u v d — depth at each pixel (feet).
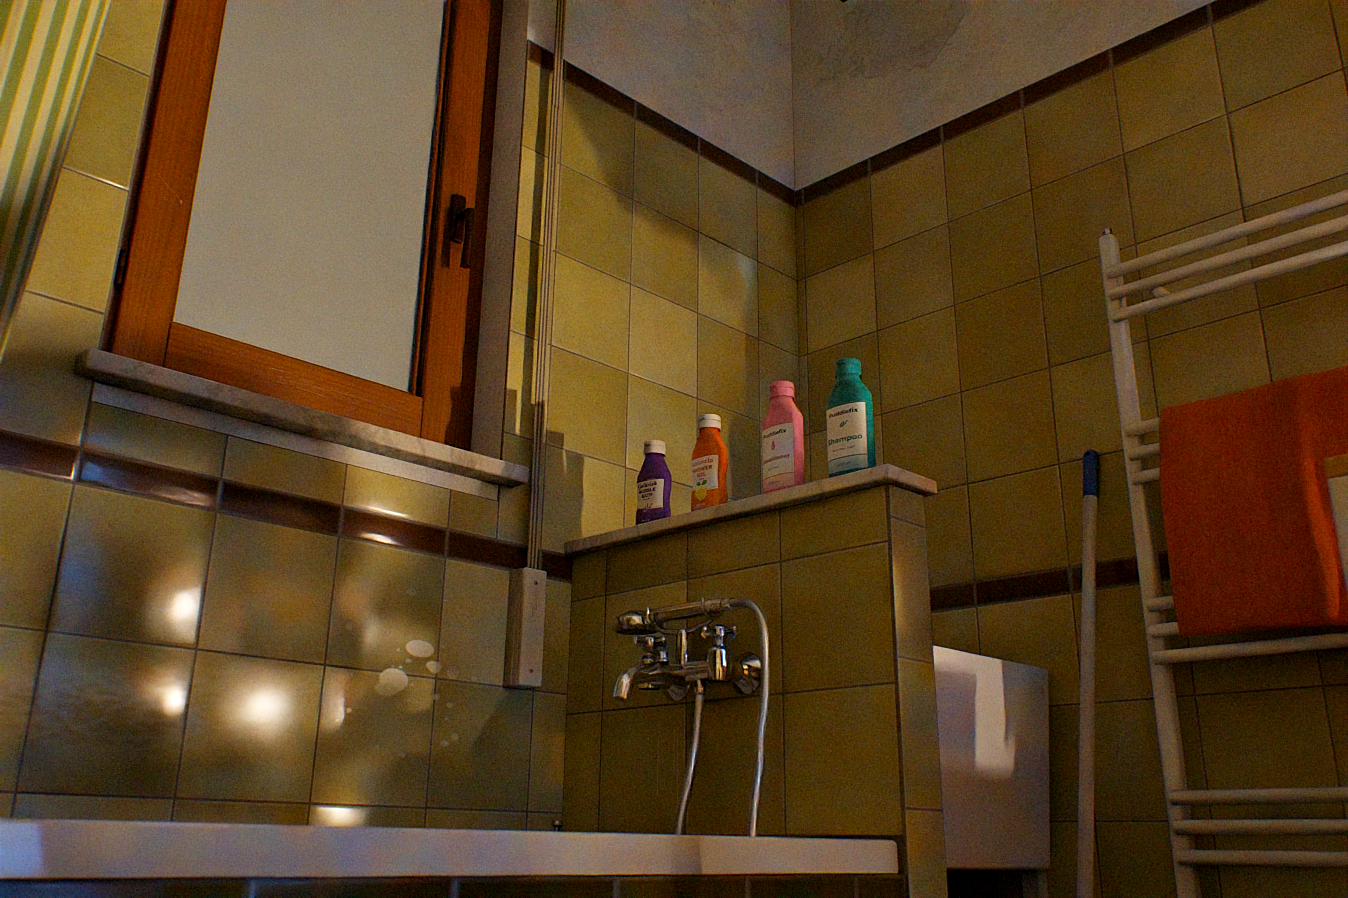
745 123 9.688
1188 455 6.593
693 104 9.260
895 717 5.405
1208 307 7.159
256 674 5.739
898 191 9.121
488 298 7.646
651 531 6.743
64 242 5.580
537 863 3.842
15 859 2.824
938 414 8.347
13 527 5.139
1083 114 8.121
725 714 6.116
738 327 8.966
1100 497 7.343
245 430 6.020
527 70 8.026
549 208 7.723
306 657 5.938
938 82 9.143
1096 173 7.934
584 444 7.589
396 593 6.380
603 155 8.354
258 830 3.240
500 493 7.033
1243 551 6.249
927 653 5.641
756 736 5.544
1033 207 8.225
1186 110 7.585
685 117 9.151
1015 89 8.610
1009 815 6.610
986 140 8.648
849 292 9.217
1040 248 8.096
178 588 5.574
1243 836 6.303
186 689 5.490
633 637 6.266
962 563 7.914
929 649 5.660
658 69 9.056
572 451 7.509
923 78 9.262
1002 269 8.271
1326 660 6.232
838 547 5.872
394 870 3.490
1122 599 7.085
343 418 6.242
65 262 5.562
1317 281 6.747
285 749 5.752
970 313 8.370
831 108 9.898
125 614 5.379
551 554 7.189
